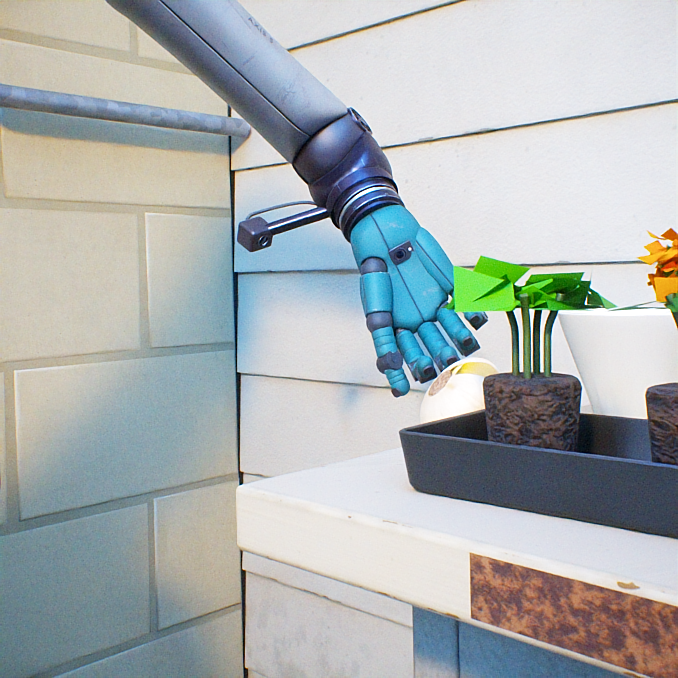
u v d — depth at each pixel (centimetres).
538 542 35.4
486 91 103.0
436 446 42.0
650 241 90.2
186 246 130.8
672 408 37.3
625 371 57.9
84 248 119.3
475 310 41.3
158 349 128.1
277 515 43.7
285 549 43.4
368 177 78.5
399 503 41.6
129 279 124.3
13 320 112.7
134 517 126.2
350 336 120.8
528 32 99.1
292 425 130.4
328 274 123.6
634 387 58.1
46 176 115.2
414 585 37.7
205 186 132.9
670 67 88.0
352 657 124.5
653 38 89.1
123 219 123.4
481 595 35.3
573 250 96.2
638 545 34.8
